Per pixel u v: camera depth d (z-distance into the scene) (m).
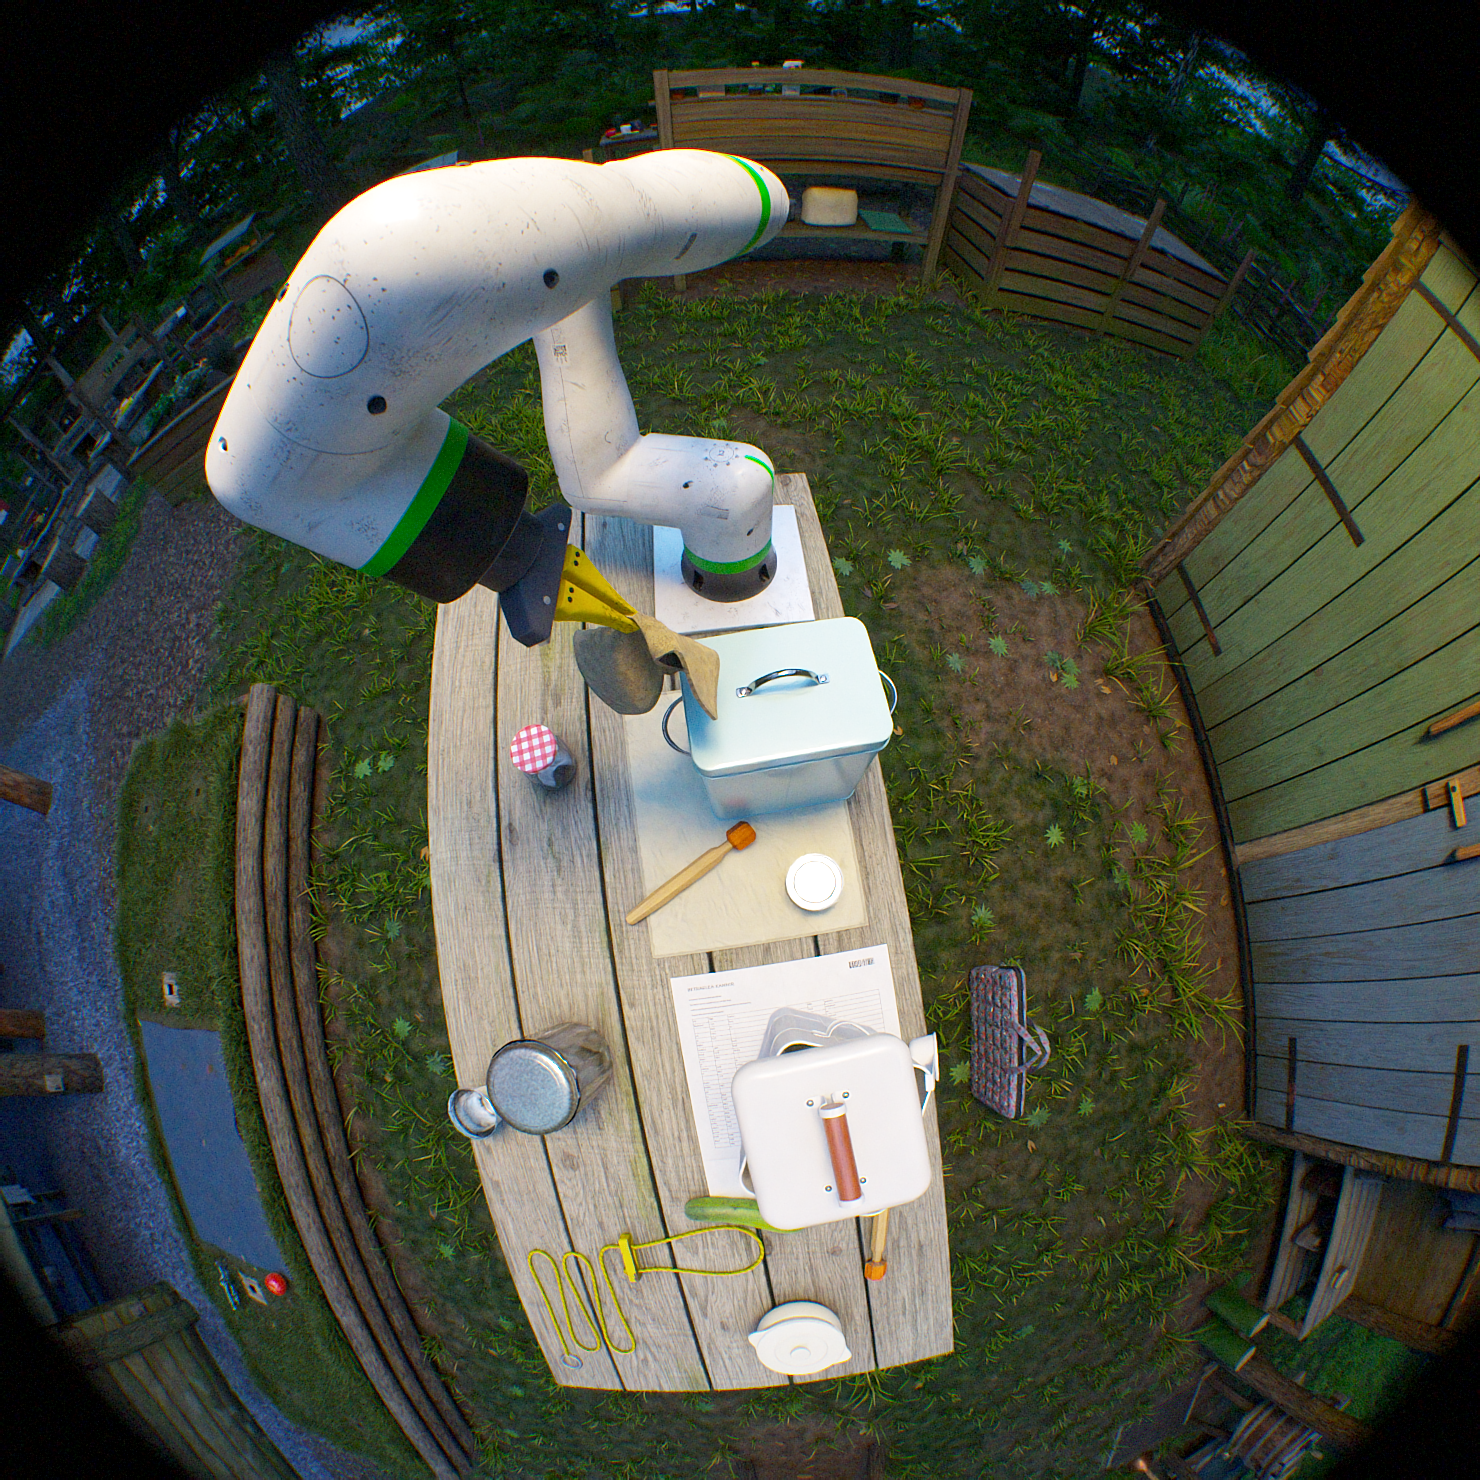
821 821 0.812
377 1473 0.743
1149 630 1.725
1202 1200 1.233
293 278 0.087
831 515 1.807
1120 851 1.541
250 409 0.125
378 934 1.457
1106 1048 1.400
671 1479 0.963
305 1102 1.168
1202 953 1.457
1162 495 1.907
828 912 0.783
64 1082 0.918
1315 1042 0.985
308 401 0.128
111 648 1.803
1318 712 0.995
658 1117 0.716
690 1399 1.106
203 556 1.898
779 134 1.289
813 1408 1.095
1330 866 0.991
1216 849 1.537
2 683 1.891
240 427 0.133
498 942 0.771
